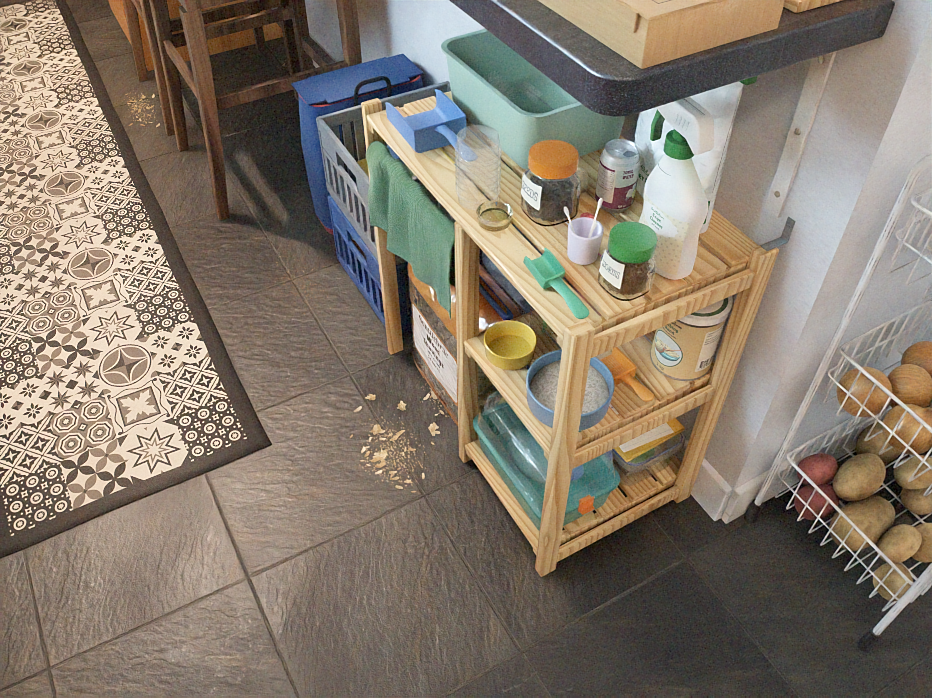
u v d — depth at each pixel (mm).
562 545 1312
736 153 1037
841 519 1242
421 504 1420
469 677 1211
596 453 1126
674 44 662
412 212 1219
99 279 1823
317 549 1360
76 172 2116
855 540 1221
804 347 1090
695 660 1226
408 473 1465
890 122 821
